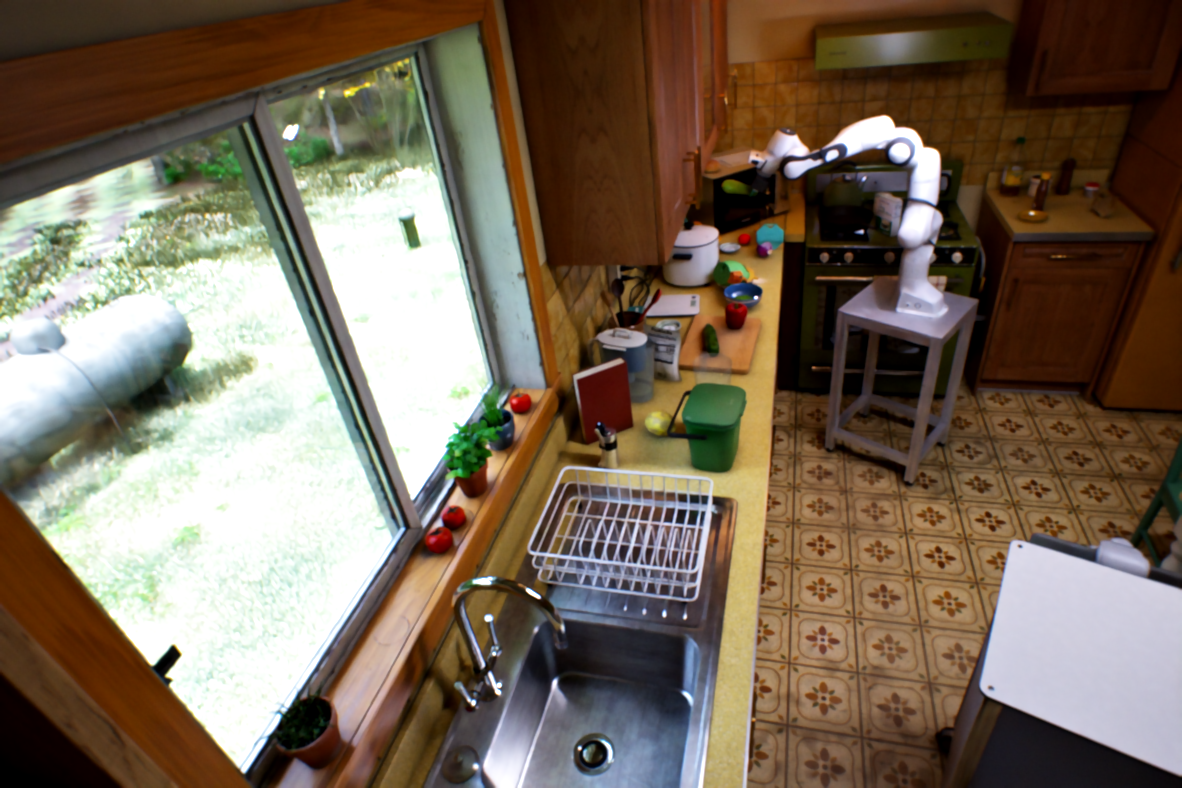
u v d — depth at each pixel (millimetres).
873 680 2205
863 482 2991
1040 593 1417
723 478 1782
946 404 3005
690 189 2095
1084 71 2735
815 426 3363
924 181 2417
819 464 3123
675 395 2131
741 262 2933
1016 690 1247
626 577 1542
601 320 2380
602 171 1635
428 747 1246
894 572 2561
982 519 2732
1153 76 2680
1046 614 1373
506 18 1485
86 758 393
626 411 1974
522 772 1362
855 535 2738
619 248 1742
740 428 1953
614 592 1510
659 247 1715
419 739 1223
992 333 3211
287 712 982
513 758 1324
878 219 3125
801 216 3322
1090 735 1164
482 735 1252
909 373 3321
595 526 1690
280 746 967
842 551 2676
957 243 2948
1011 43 3005
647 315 2578
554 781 1343
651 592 1499
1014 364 3279
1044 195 2995
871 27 2899
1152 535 2566
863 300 2818
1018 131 3196
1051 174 3246
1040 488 2838
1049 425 3170
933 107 3228
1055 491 2814
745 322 2434
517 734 1343
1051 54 2724
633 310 2490
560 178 1671
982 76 3104
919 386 3386
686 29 1887
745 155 3340
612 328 2248
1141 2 2557
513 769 1324
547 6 1450
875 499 2895
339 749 1037
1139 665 1259
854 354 3362
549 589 1537
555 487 1640
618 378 1901
